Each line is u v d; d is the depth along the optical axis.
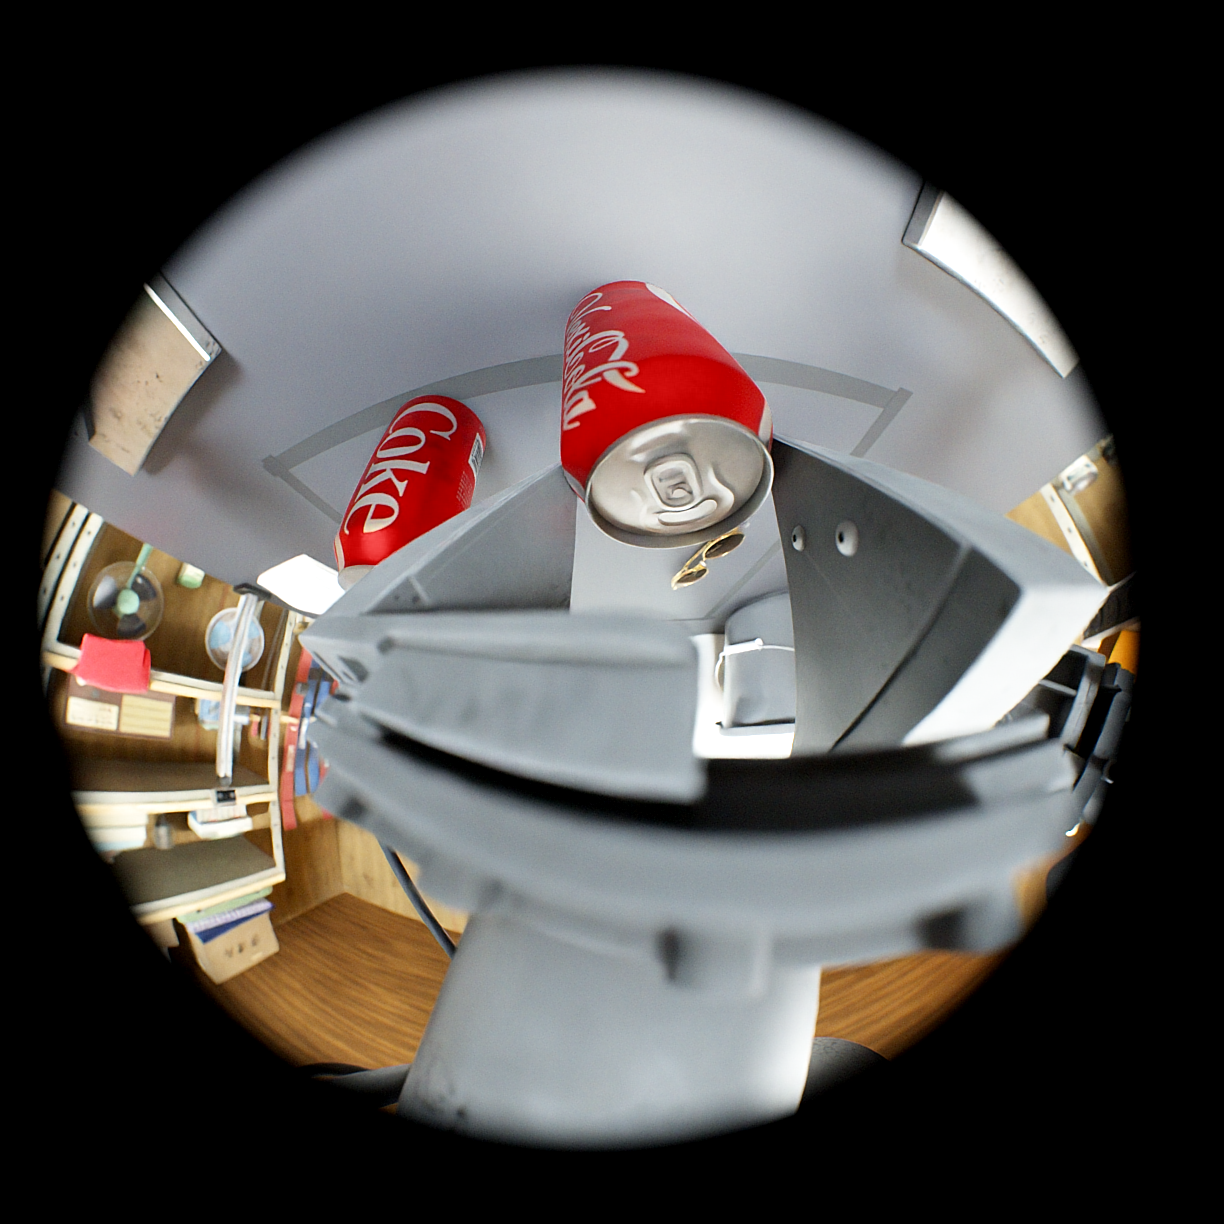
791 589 0.066
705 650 0.739
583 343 0.066
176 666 0.518
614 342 0.055
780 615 0.429
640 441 0.056
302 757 1.115
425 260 0.062
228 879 0.317
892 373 0.093
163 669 0.454
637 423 0.051
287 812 0.894
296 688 1.121
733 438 0.053
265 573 0.288
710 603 0.506
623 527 0.086
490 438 0.169
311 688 1.249
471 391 0.134
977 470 0.131
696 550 0.325
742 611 0.498
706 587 0.433
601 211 0.052
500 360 0.119
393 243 0.050
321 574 0.305
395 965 0.603
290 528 0.216
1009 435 0.080
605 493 0.071
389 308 0.078
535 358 0.120
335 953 0.526
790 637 0.405
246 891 0.345
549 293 0.087
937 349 0.064
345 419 0.129
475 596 0.051
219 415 0.083
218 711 0.567
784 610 0.427
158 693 0.359
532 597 0.069
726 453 0.057
